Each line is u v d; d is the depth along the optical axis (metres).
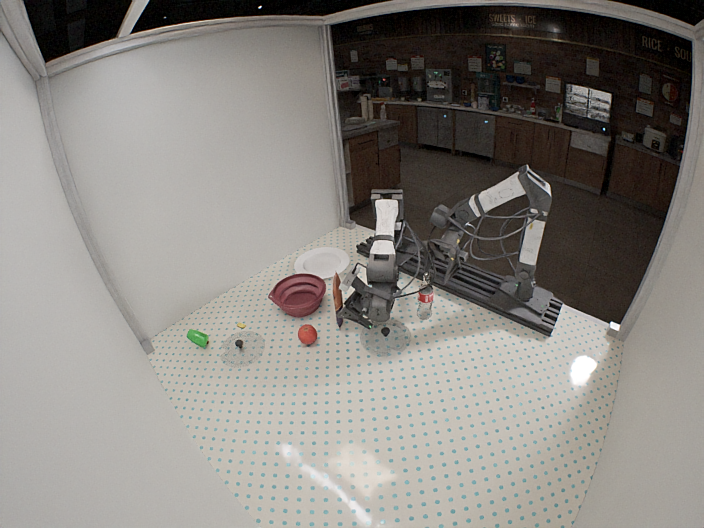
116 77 0.647
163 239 0.971
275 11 3.869
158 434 0.385
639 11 0.347
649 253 2.349
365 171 3.369
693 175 0.442
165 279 1.021
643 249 2.421
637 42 2.382
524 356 0.841
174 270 1.040
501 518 0.471
